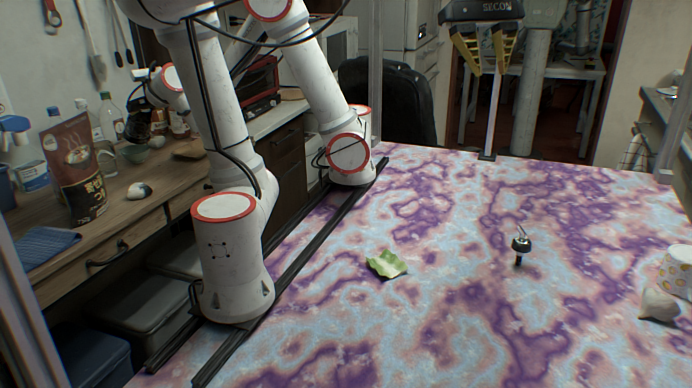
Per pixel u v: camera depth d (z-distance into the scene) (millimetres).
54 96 1422
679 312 866
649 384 761
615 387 757
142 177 1400
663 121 1875
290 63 1149
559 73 3497
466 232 1195
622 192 1381
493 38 713
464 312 925
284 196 2063
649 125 2197
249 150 928
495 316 913
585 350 830
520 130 3346
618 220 1235
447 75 3380
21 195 1304
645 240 1146
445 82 3407
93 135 1452
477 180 1474
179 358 830
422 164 1598
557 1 2923
